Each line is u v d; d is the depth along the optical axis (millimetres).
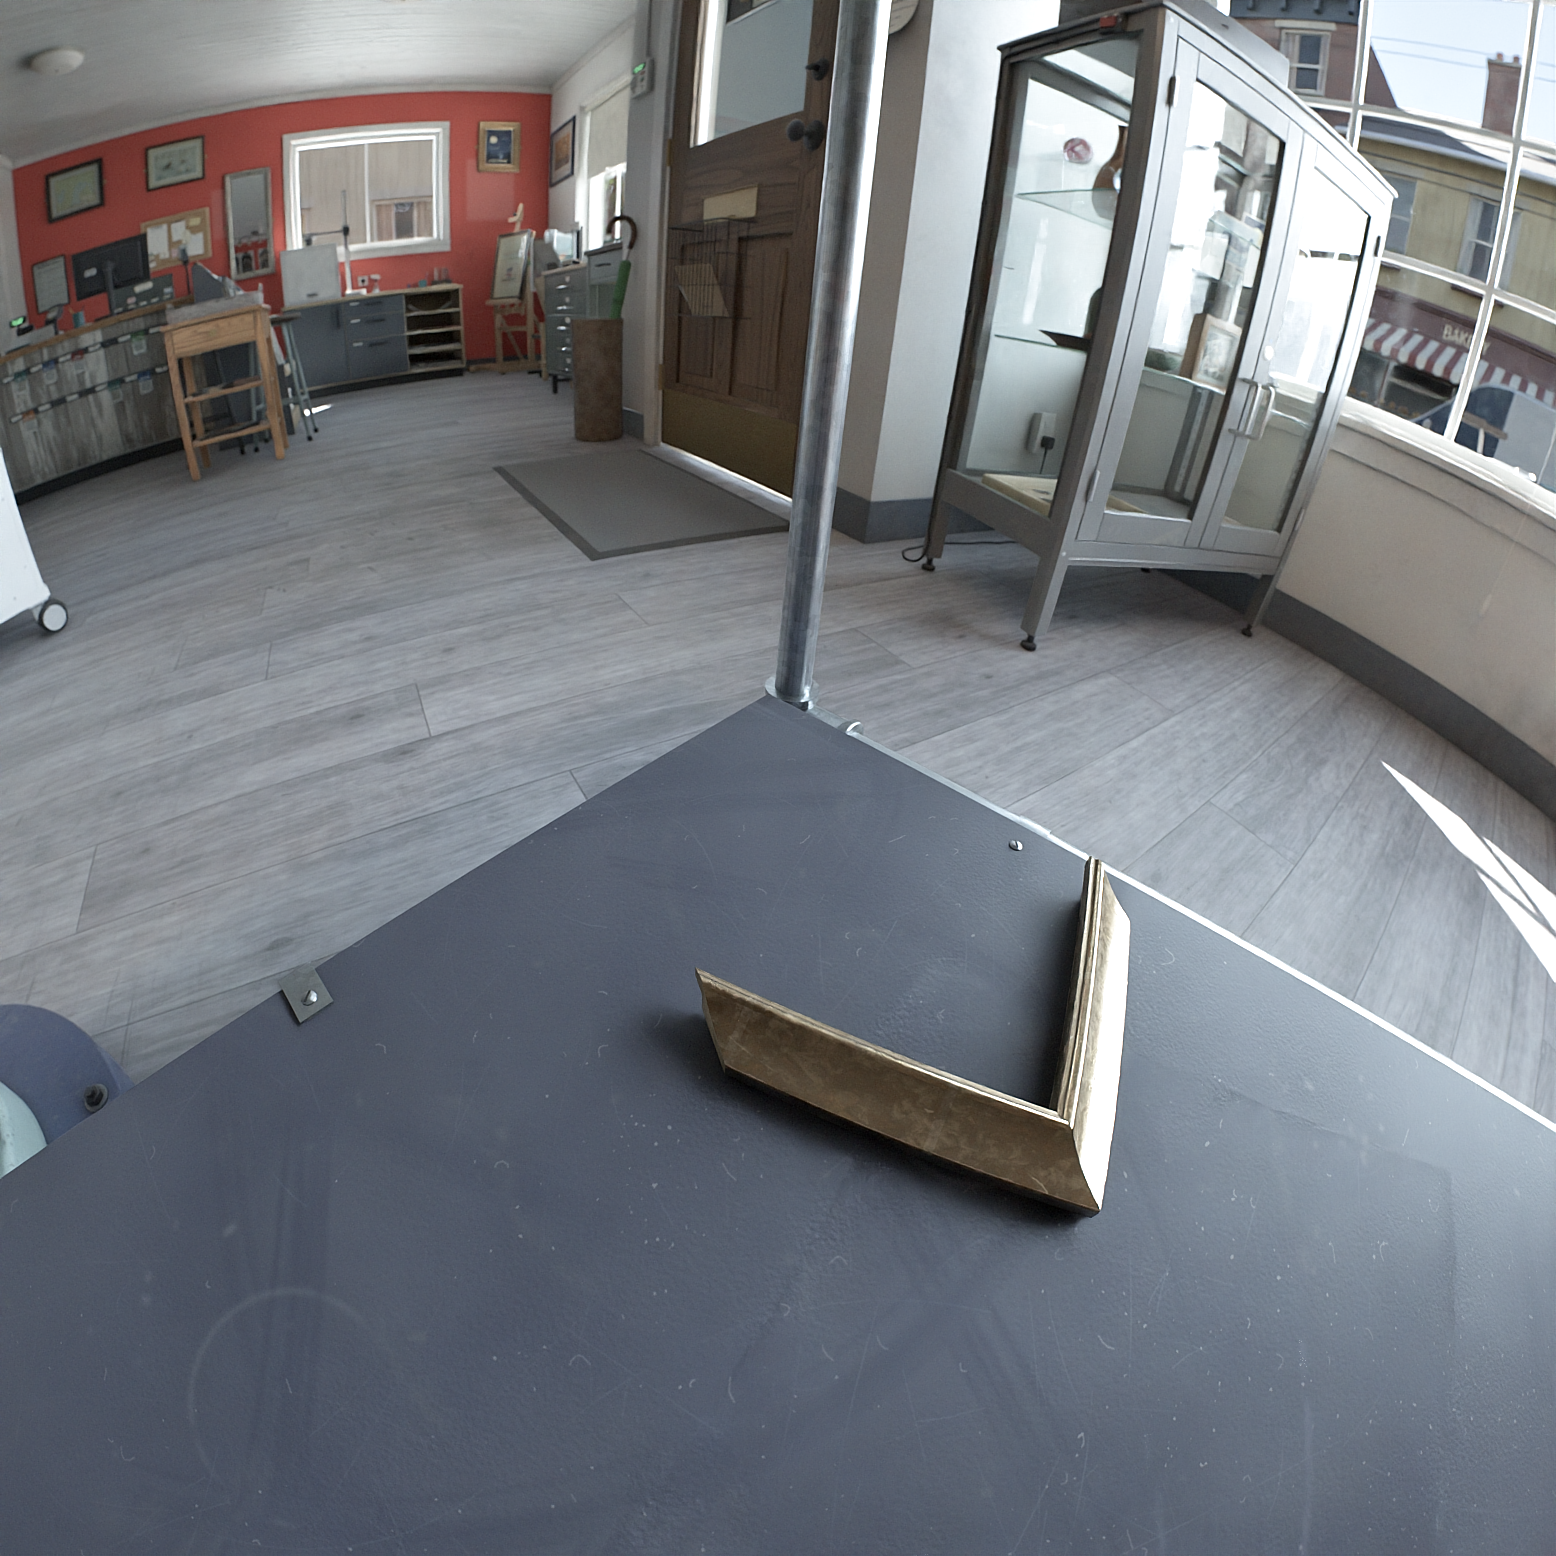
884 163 1051
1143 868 721
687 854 339
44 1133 291
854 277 304
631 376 2323
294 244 3644
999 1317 173
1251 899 686
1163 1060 254
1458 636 1029
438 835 678
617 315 2106
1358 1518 82
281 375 2595
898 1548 111
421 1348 148
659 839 346
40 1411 75
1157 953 303
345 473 1989
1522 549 837
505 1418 136
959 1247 193
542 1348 156
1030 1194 204
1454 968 589
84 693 834
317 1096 211
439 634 1039
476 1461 123
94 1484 66
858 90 235
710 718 895
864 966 291
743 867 335
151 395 2486
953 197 1079
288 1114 202
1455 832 825
